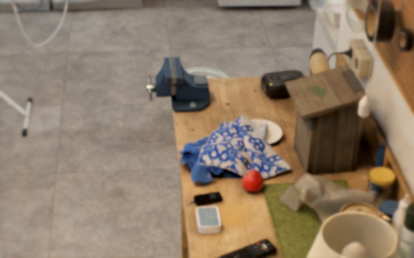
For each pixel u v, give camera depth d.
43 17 5.347
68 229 3.572
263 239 2.149
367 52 2.590
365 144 2.574
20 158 4.008
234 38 5.157
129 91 4.576
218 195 2.312
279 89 2.768
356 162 2.432
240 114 2.703
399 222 2.090
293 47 5.076
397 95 2.344
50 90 4.563
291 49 5.053
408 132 2.261
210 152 2.420
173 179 3.901
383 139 2.437
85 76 4.704
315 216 2.260
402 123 2.309
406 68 2.191
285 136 2.600
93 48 4.996
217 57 4.939
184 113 2.699
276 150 2.512
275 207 2.290
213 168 2.409
